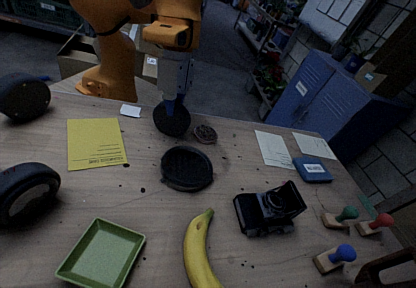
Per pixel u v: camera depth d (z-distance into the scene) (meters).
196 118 0.616
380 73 1.160
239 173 0.516
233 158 0.547
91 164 0.402
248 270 0.360
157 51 1.682
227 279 0.340
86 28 2.102
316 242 0.447
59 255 0.292
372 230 0.499
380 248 0.494
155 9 0.412
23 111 0.406
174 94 0.437
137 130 0.506
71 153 0.405
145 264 0.317
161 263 0.325
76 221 0.328
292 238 0.434
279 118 2.026
